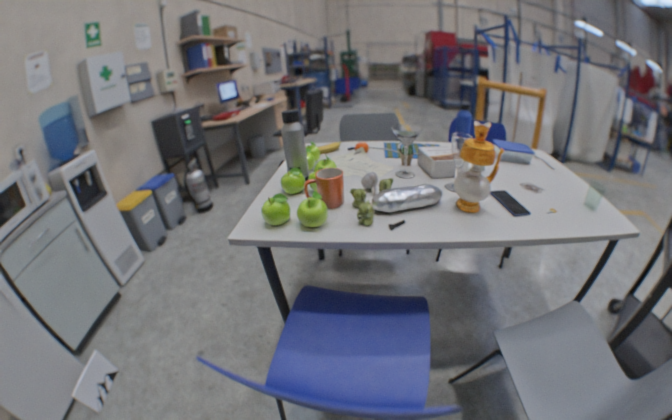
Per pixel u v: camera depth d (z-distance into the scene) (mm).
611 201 1894
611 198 1948
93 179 1226
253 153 3388
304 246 614
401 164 968
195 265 1623
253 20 3593
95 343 978
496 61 2921
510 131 2845
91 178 1207
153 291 1400
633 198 1897
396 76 11334
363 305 776
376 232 613
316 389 550
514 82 2531
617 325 649
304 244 611
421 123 4673
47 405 414
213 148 2906
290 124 773
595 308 952
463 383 855
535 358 512
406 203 657
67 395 571
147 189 1779
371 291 1372
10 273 493
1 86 405
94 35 1044
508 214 631
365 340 673
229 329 1186
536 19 7851
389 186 730
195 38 2058
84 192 1154
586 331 515
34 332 508
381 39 10402
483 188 597
